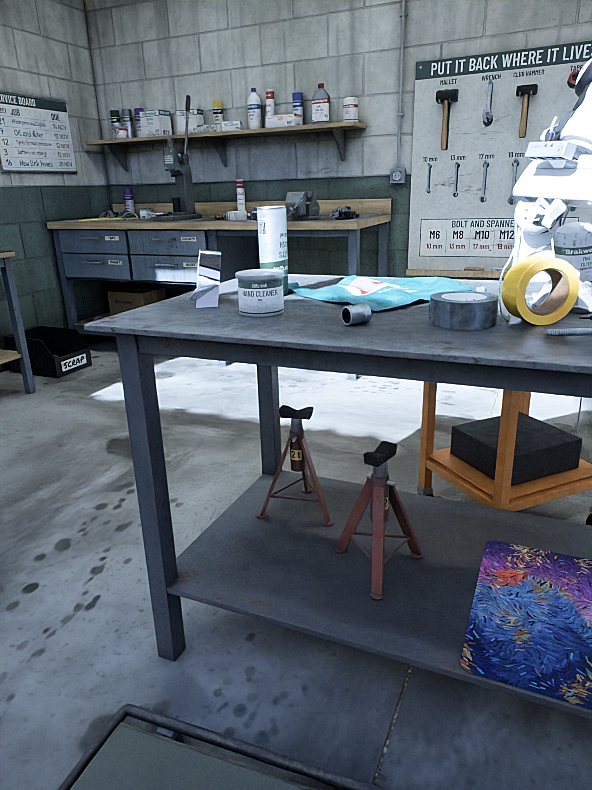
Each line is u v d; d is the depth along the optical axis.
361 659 1.410
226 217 3.485
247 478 2.299
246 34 3.704
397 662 1.398
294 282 1.457
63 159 4.043
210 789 1.018
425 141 3.455
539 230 1.547
